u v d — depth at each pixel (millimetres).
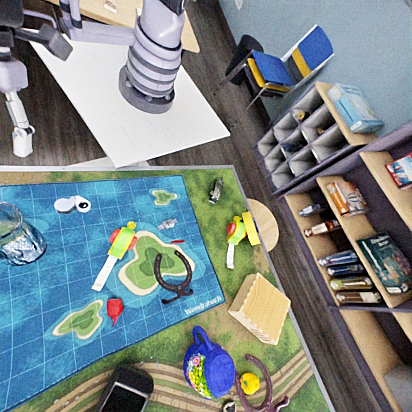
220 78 2819
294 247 2148
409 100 1698
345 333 1924
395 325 1915
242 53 2590
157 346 561
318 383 704
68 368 481
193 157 2081
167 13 628
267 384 635
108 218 635
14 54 1748
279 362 678
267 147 2475
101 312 540
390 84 1776
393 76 1761
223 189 871
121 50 915
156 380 536
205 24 3177
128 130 769
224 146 2330
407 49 1701
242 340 657
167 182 768
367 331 1910
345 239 2129
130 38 672
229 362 502
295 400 655
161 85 770
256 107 2903
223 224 800
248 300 648
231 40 3207
